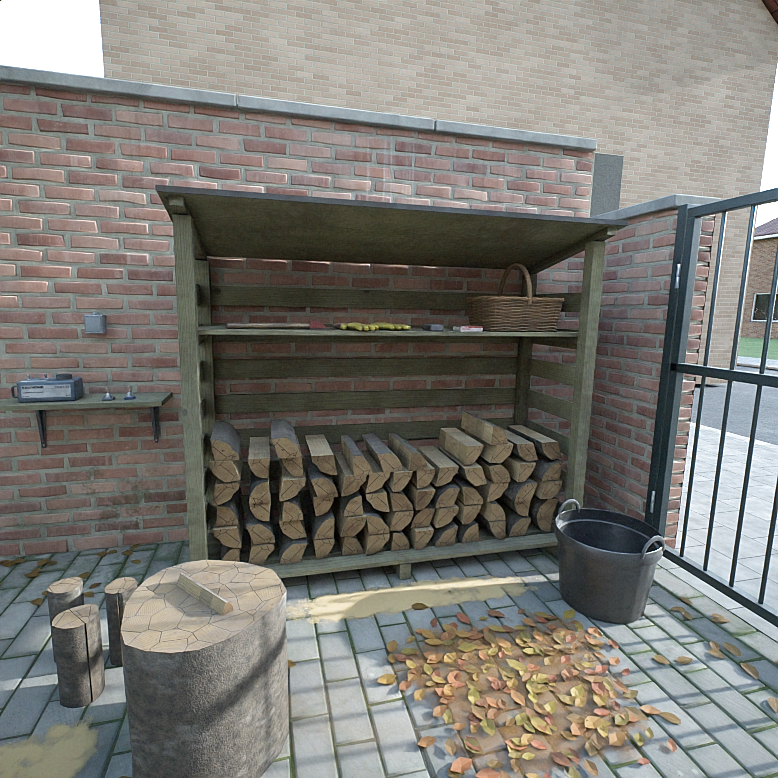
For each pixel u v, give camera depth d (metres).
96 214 2.030
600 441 2.566
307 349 2.342
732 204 1.809
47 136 1.948
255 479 1.965
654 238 2.182
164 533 2.313
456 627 1.715
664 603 1.899
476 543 2.170
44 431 2.107
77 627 1.320
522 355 2.576
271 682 1.167
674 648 1.642
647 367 2.237
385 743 1.263
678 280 2.038
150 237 2.098
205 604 1.154
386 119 2.239
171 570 1.300
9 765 1.178
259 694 1.130
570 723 1.322
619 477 2.431
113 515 2.238
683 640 1.686
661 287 2.152
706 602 1.910
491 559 2.213
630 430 2.349
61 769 1.170
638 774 1.189
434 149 2.346
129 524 2.264
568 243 2.136
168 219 2.102
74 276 2.048
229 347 2.250
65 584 1.518
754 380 1.742
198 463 1.741
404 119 2.259
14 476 2.109
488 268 2.514
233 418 2.307
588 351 2.078
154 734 1.026
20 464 2.109
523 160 2.467
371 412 2.475
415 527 2.121
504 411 2.672
